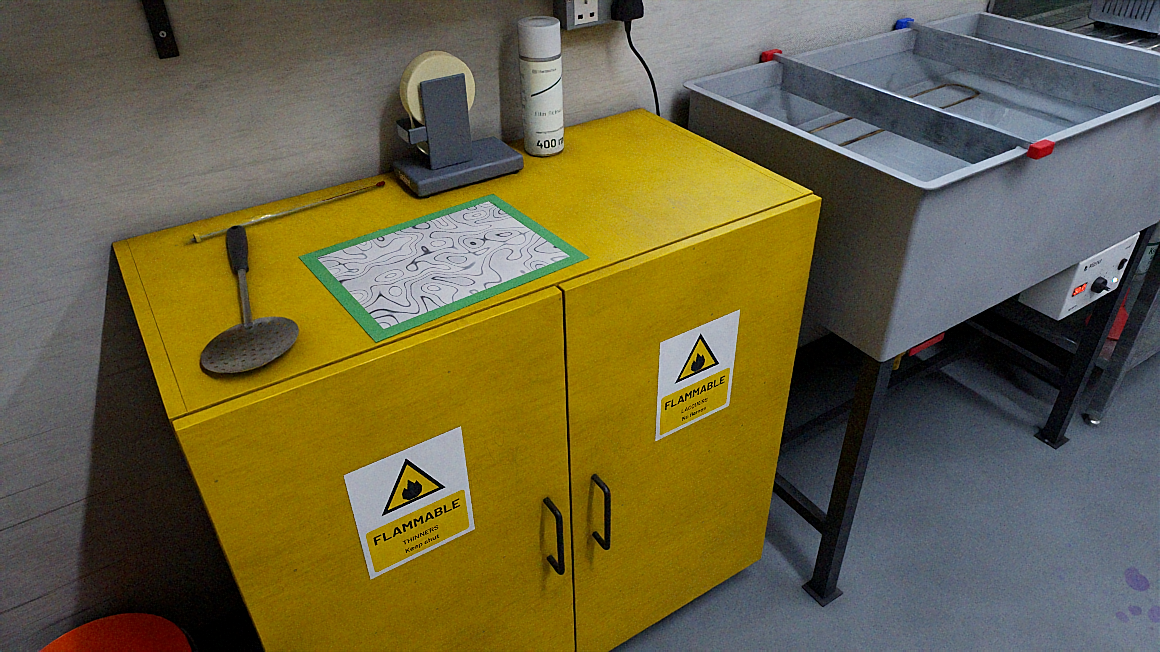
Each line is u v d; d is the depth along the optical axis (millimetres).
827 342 2259
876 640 1573
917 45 1762
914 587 1672
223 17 1046
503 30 1271
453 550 1099
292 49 1112
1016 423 2078
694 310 1140
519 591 1230
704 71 1540
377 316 939
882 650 1556
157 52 1024
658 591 1469
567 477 1161
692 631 1596
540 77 1236
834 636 1582
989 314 2484
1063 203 1385
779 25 1590
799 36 1635
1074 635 1576
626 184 1223
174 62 1040
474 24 1240
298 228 1123
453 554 1103
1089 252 1550
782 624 1606
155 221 1120
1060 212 1396
